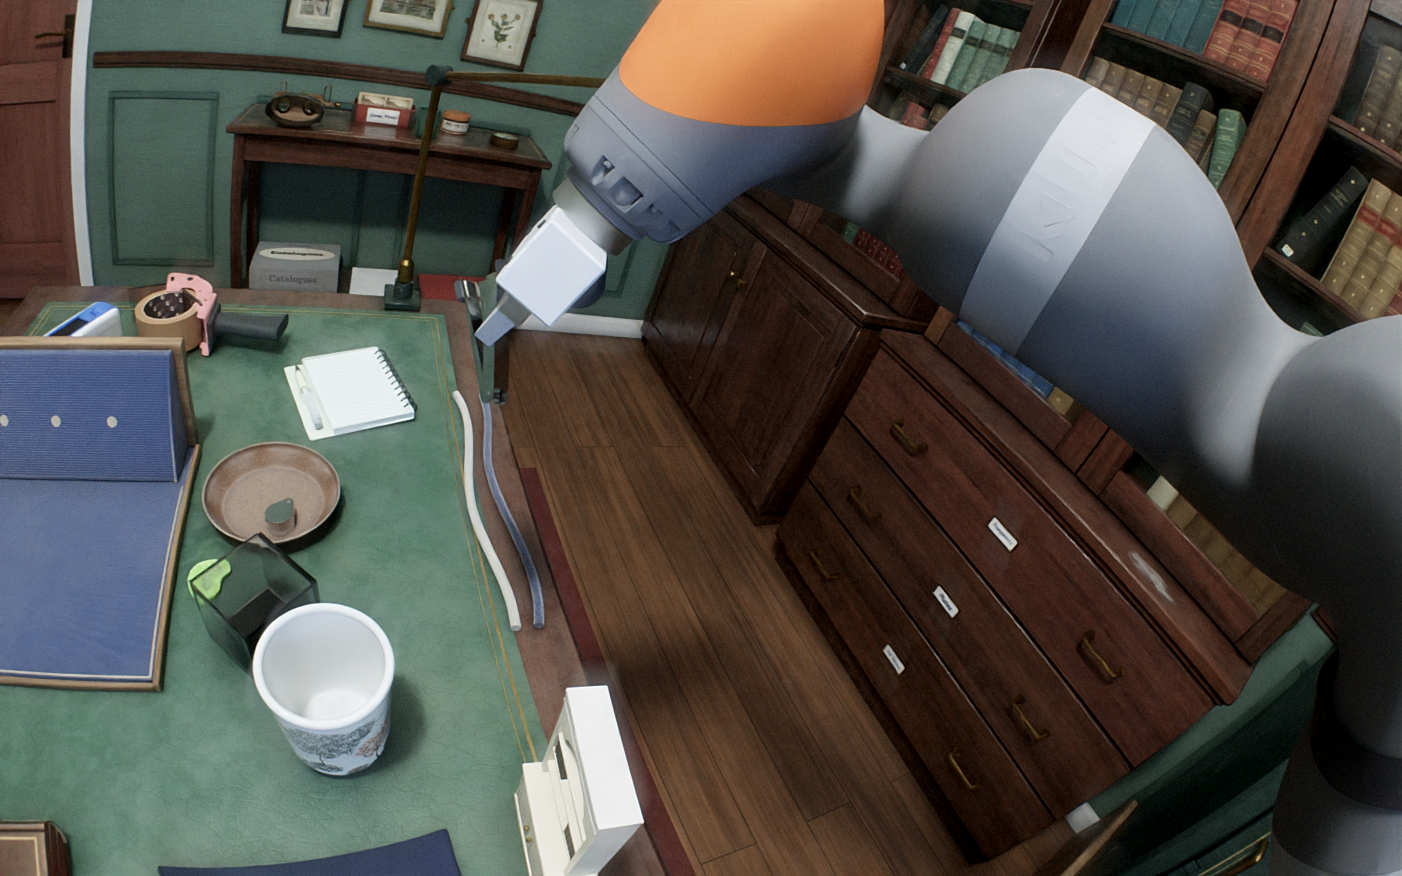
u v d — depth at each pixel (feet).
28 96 3.530
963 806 3.983
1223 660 2.675
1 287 4.446
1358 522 0.488
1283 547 0.652
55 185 4.334
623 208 1.070
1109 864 2.852
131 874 0.779
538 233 1.022
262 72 4.829
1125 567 3.143
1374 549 0.461
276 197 5.739
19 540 1.166
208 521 1.627
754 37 0.885
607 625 4.931
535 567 2.050
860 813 4.180
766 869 3.612
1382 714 0.430
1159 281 0.645
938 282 0.879
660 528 6.101
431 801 1.296
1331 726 0.524
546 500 5.845
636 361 8.631
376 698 1.119
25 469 1.299
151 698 1.131
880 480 4.932
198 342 2.185
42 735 0.869
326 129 4.764
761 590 5.877
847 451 5.263
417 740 1.412
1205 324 0.674
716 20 0.894
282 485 1.860
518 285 1.059
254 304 2.601
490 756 1.459
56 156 4.138
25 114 3.640
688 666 4.872
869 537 5.019
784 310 6.012
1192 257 0.624
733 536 6.381
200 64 4.400
